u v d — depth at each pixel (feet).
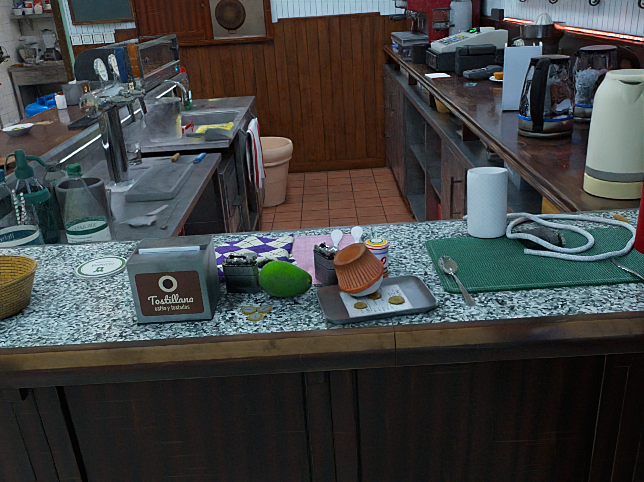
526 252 3.396
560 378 3.722
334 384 3.685
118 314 3.079
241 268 3.138
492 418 3.835
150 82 10.784
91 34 16.399
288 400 3.767
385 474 4.004
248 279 3.163
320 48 16.609
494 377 3.715
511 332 2.743
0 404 3.760
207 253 2.953
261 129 17.457
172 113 9.621
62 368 2.768
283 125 17.417
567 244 3.498
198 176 7.757
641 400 3.751
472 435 3.886
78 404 3.765
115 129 7.147
